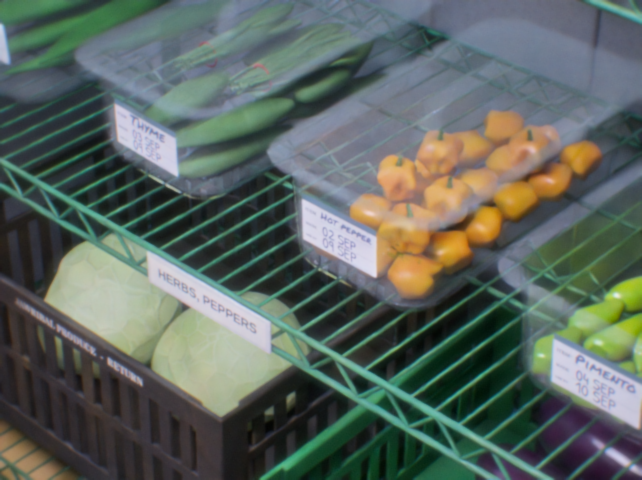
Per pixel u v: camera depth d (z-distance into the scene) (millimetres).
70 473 1853
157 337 1780
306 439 1598
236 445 1508
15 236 2057
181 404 1508
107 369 1574
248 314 1298
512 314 1677
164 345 1717
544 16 1598
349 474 1592
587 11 1559
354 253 1282
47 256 1899
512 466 1515
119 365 1554
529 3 1604
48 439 1721
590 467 1556
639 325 1244
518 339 1683
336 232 1284
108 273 1759
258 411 1513
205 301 1332
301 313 1919
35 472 1854
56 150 1485
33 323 1639
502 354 1713
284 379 1525
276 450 1565
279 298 1943
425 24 1712
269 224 1902
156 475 1695
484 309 1678
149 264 1366
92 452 1669
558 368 1178
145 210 1995
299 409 1566
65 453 1707
